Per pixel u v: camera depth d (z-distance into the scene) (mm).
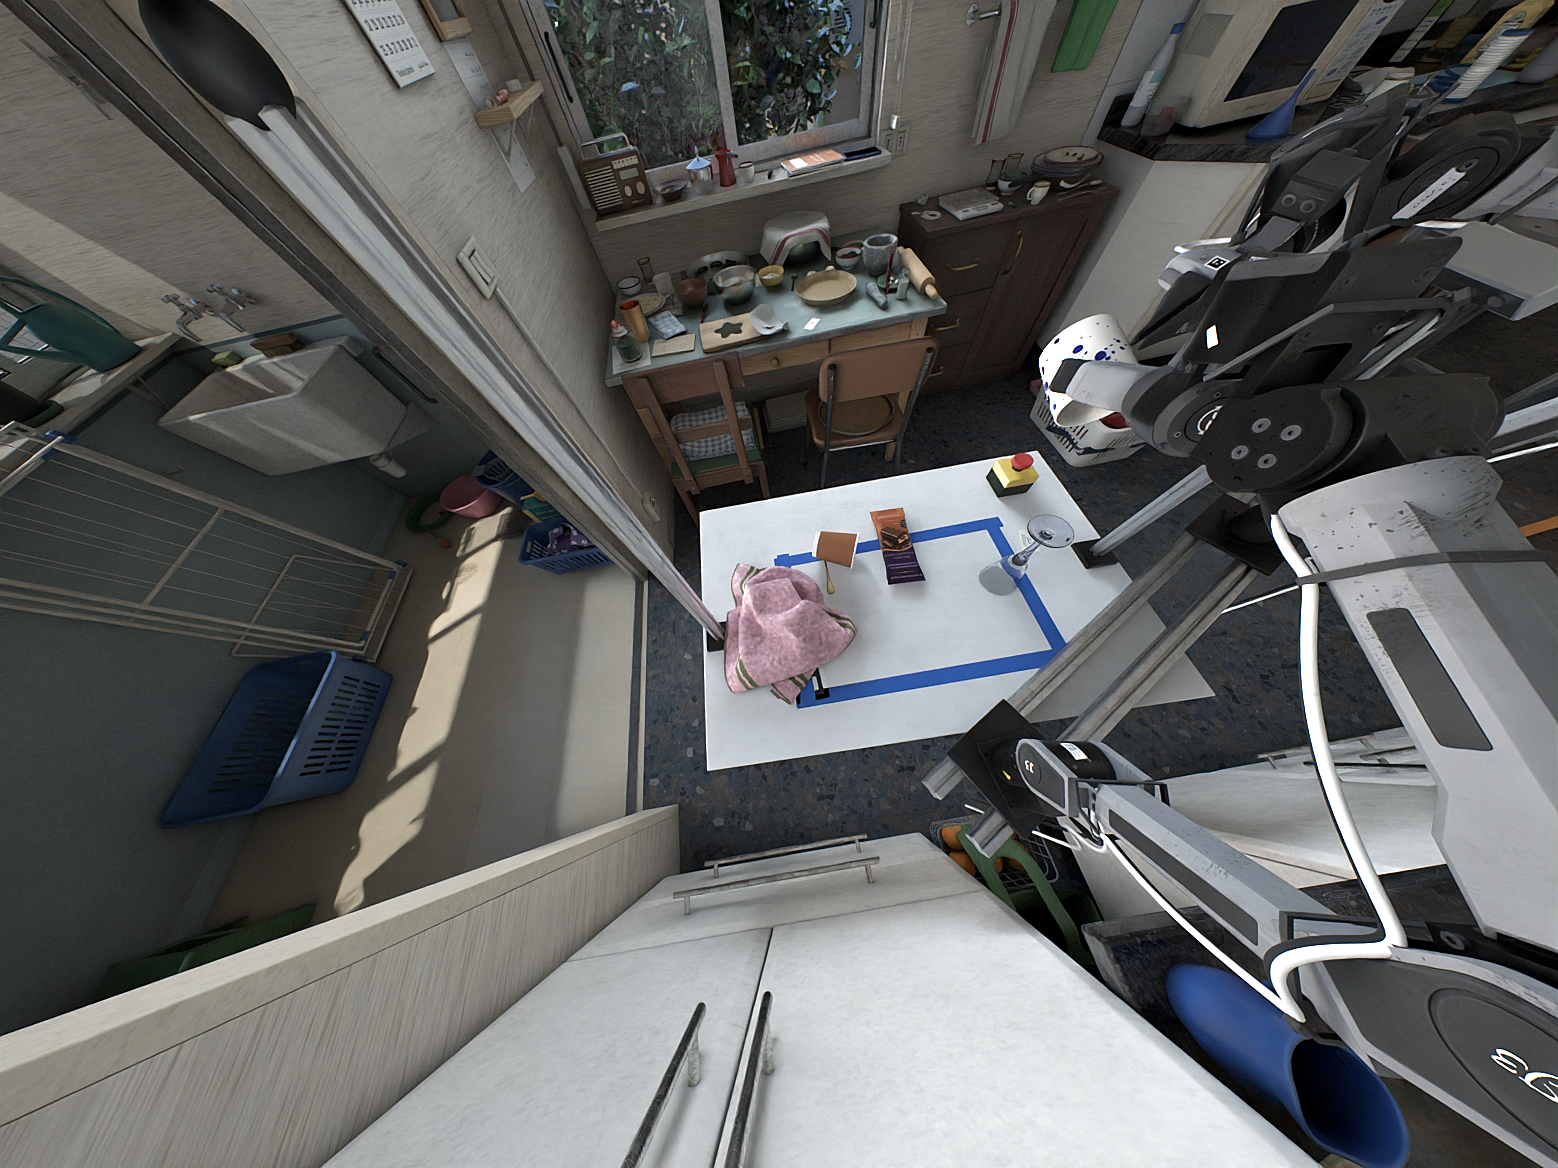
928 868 705
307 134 124
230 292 1281
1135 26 1217
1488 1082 127
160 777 1198
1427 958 140
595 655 1534
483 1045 421
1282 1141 209
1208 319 221
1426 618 147
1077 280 1661
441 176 706
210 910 1240
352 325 1420
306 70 492
